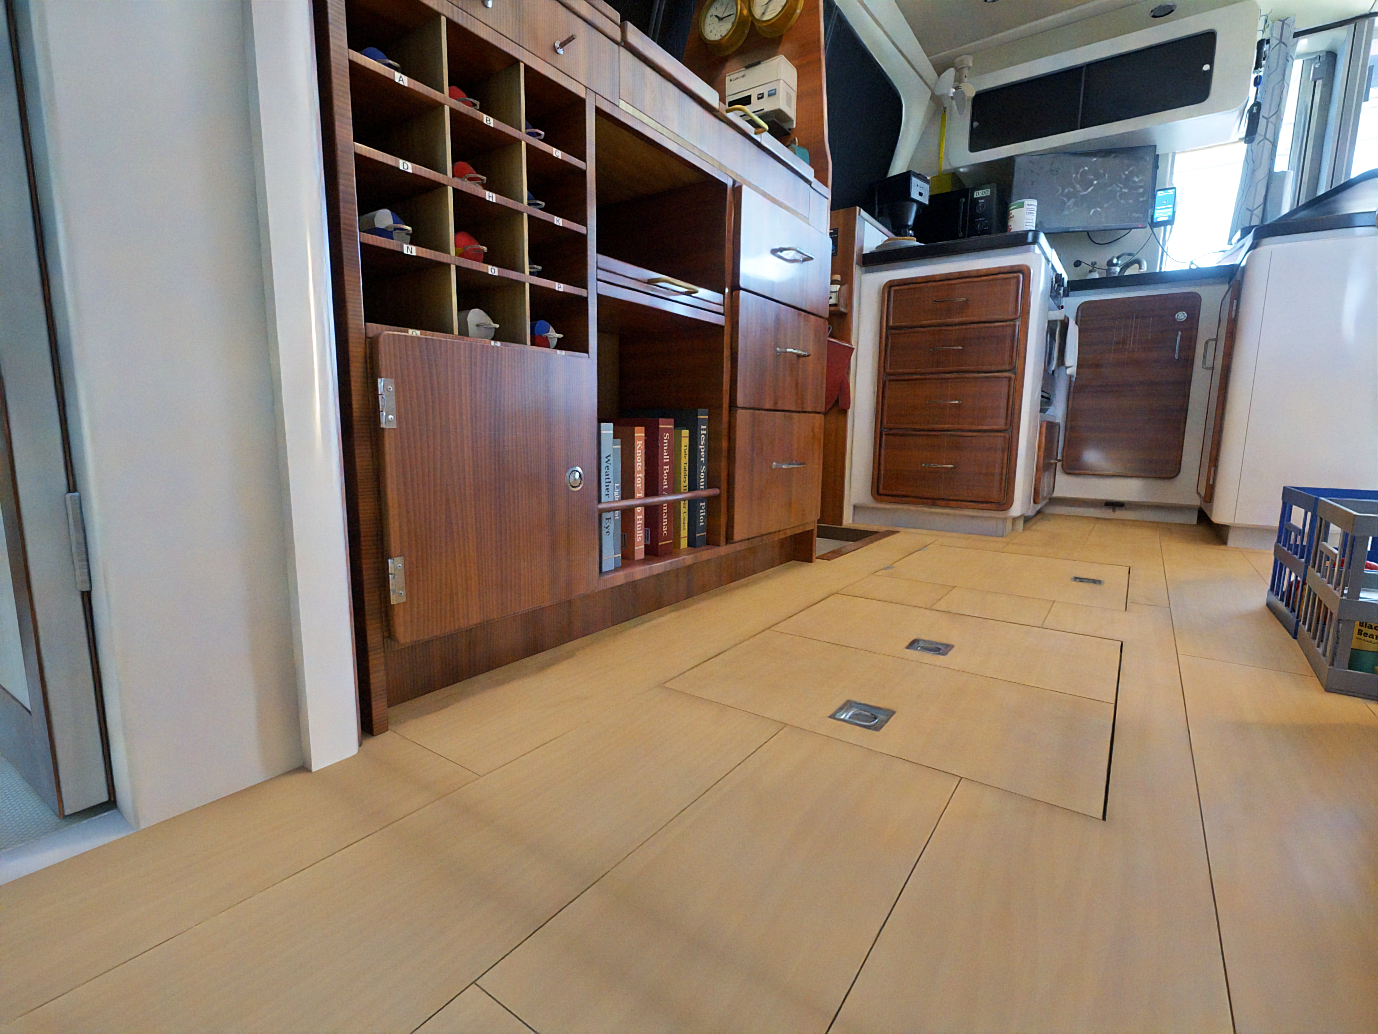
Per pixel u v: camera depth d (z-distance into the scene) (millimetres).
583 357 876
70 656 523
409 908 451
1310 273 1743
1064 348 2386
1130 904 464
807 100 1492
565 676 870
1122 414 2446
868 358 2193
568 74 828
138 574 516
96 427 487
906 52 2555
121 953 410
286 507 593
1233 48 2398
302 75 561
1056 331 2260
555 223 835
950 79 2771
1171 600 1306
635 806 575
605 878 483
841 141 2491
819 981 396
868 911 454
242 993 382
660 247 1248
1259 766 658
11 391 481
